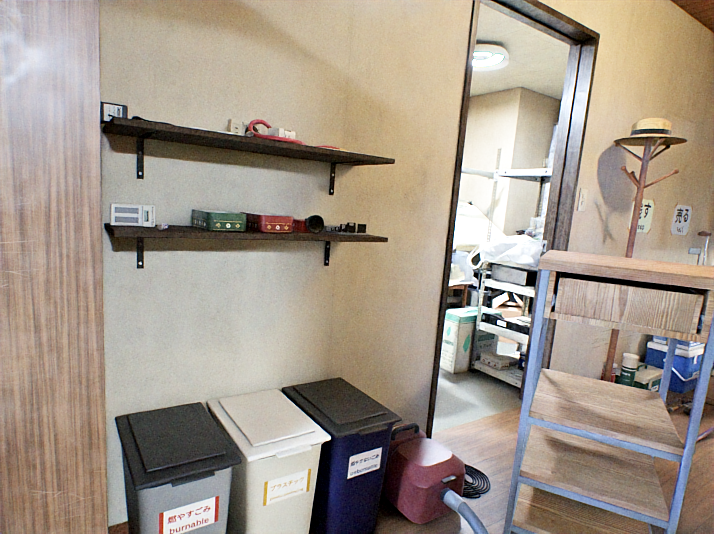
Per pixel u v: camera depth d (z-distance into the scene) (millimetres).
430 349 2059
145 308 1338
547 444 1723
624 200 2804
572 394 1662
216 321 1469
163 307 1367
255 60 1388
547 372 1883
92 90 724
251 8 1353
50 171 712
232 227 1243
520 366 3080
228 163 1399
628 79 2584
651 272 1295
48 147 705
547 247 2580
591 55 2349
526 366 2731
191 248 1382
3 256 697
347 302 1750
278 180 1502
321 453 1426
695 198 3396
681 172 3183
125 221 1186
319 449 1313
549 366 2635
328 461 1391
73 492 815
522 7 2043
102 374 808
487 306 4529
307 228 1419
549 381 1780
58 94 700
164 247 1337
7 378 728
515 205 4996
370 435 1411
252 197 1462
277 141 1229
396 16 1642
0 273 699
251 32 1366
